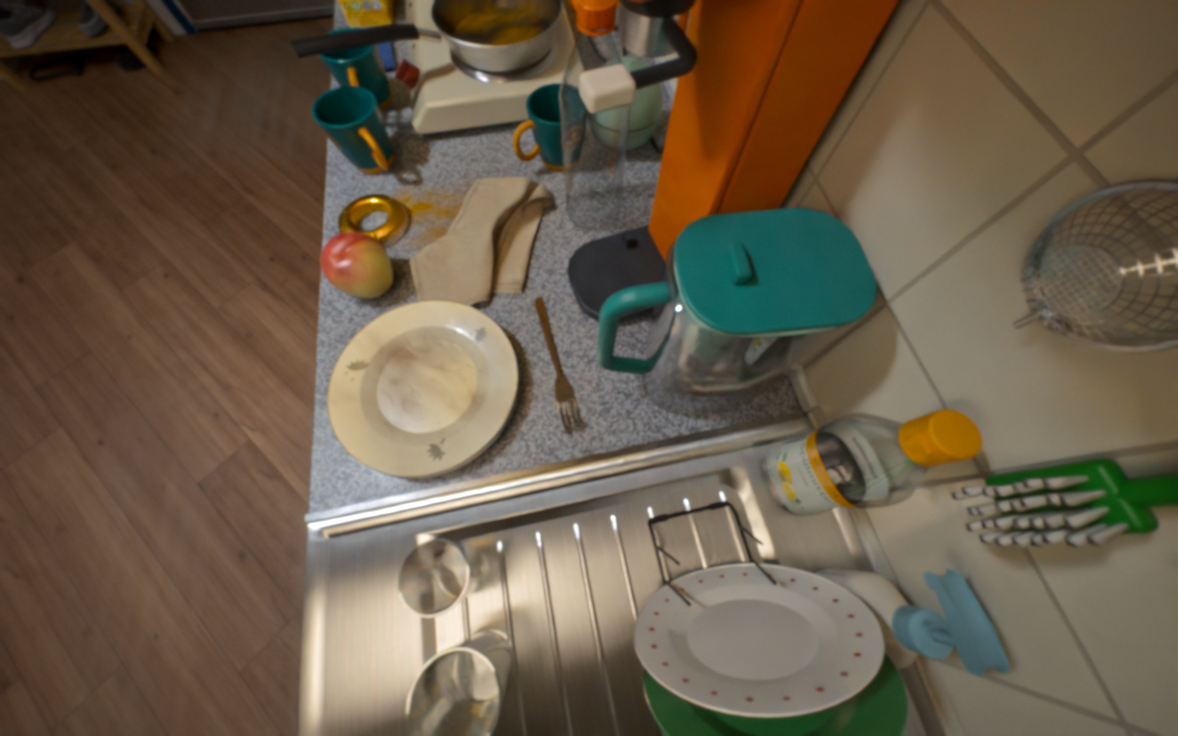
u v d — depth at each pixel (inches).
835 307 11.51
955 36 10.37
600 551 17.54
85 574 47.51
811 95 12.48
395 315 20.23
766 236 12.46
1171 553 8.28
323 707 15.20
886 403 14.83
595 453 18.75
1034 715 11.66
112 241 65.96
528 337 21.02
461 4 25.98
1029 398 10.27
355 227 22.87
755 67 11.27
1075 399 9.35
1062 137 8.72
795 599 14.37
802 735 10.78
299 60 83.91
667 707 12.10
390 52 29.32
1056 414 9.77
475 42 25.50
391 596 16.62
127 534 49.18
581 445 18.88
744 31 11.24
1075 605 10.13
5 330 59.66
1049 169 9.04
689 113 15.05
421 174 25.33
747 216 12.76
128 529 49.40
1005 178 9.89
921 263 12.45
